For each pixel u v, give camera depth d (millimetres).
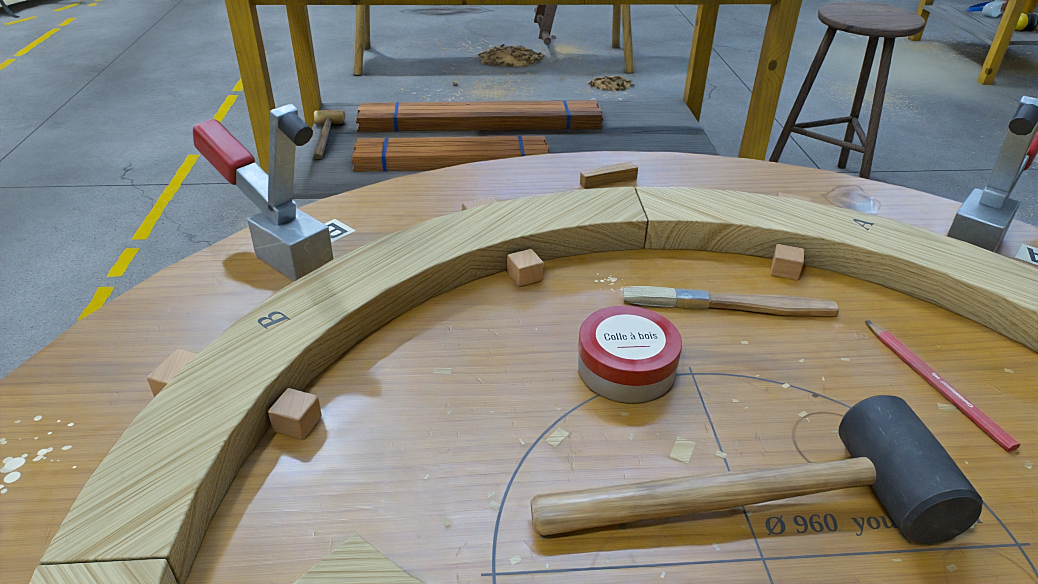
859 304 759
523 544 519
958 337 718
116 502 495
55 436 593
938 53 3937
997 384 664
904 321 737
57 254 2218
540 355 685
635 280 786
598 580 498
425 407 627
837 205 929
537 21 3698
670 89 3430
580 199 848
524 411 625
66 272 2142
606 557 511
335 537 521
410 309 738
